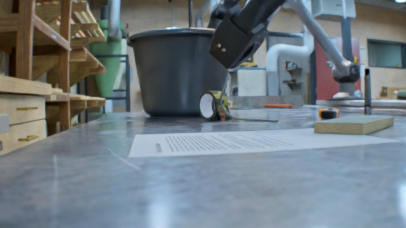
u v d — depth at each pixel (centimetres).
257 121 77.7
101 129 62.2
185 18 587.2
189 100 97.9
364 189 17.7
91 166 26.3
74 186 19.8
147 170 25.1
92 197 17.6
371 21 659.5
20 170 23.7
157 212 15.4
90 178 22.1
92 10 556.2
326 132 47.3
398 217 12.8
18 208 14.7
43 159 29.0
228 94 402.2
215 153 32.6
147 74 99.5
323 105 136.4
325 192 17.8
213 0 328.8
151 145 39.0
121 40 483.2
